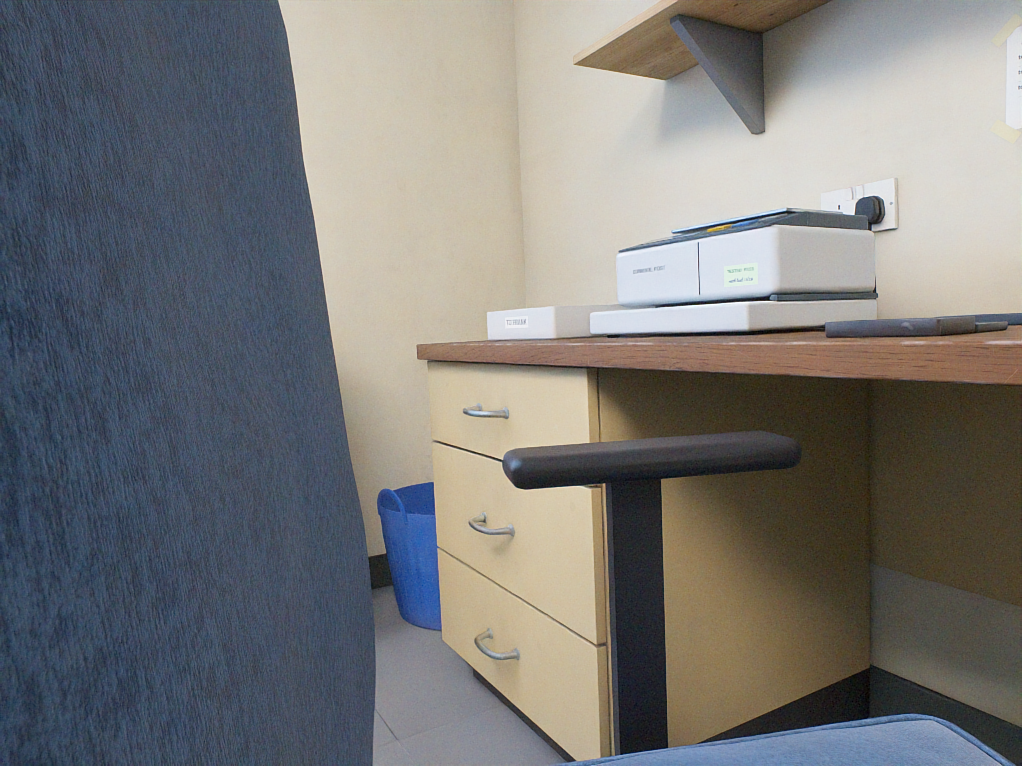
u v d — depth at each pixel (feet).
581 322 4.226
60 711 0.199
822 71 4.301
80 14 0.292
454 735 4.331
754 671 3.777
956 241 3.692
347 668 0.917
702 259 3.477
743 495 3.671
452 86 7.106
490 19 7.276
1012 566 3.527
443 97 7.065
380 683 5.026
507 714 4.542
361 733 0.954
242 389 0.552
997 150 3.484
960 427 3.703
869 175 4.090
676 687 3.506
